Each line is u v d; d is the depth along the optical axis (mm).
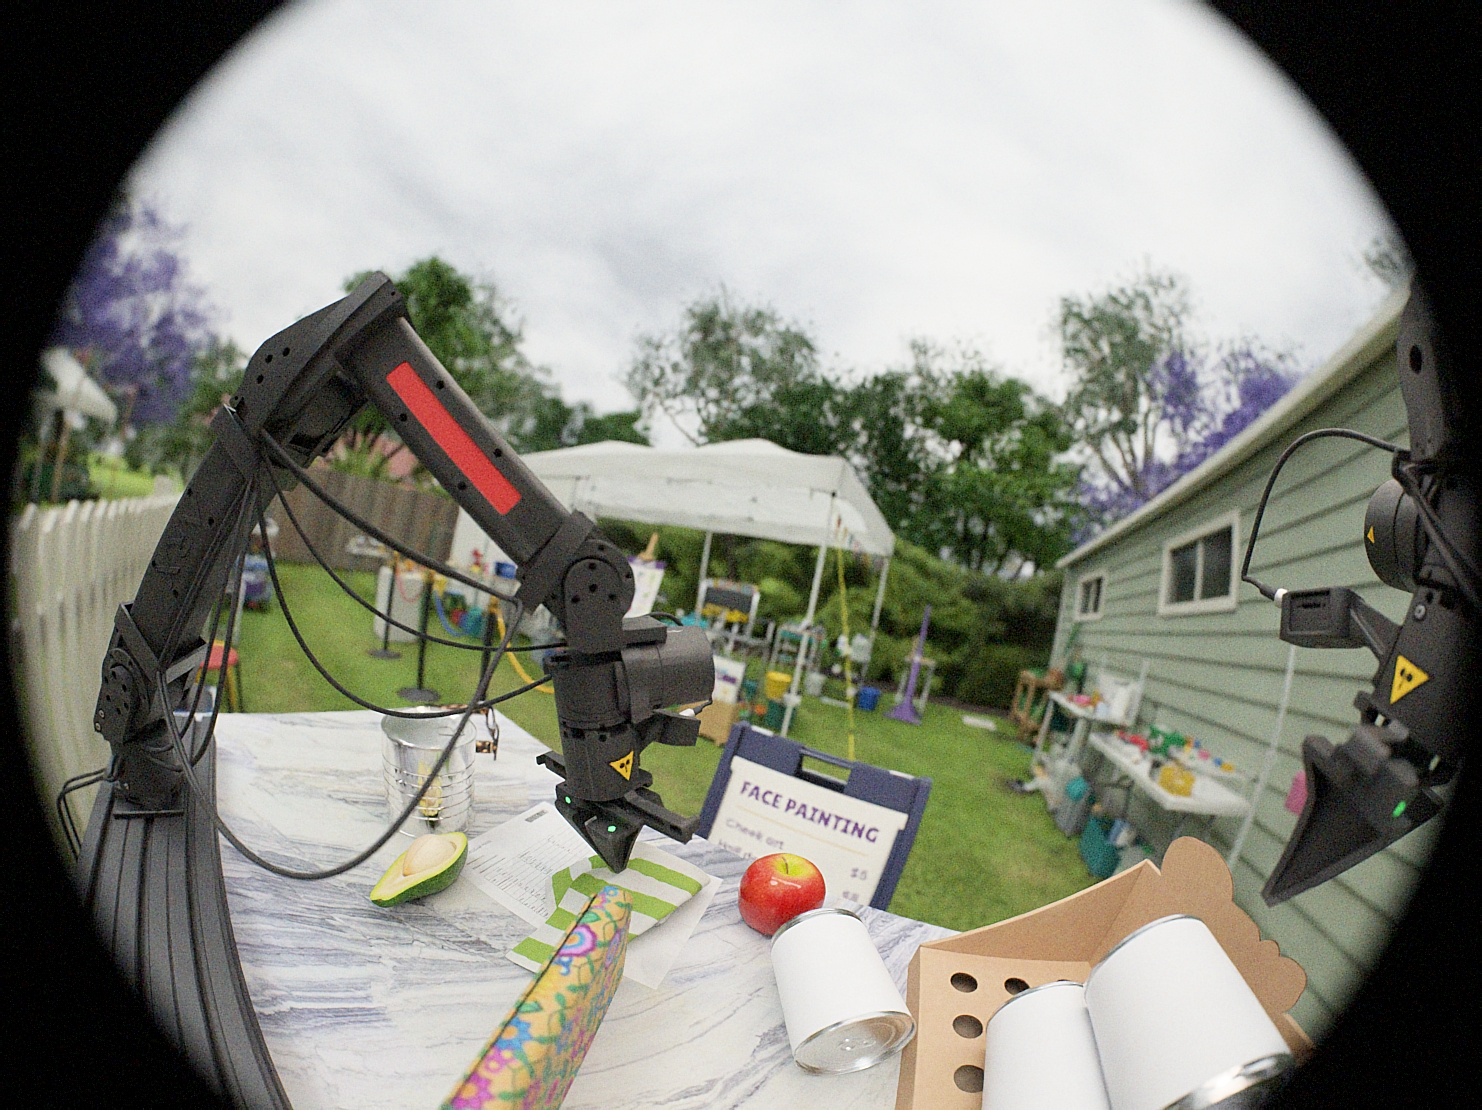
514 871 306
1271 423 871
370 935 160
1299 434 745
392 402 186
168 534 102
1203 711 1417
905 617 6822
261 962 77
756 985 239
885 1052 159
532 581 237
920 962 243
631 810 279
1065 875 1525
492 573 4123
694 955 264
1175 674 1833
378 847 124
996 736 4443
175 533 106
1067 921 221
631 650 282
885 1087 138
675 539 9433
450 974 167
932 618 6739
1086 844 1716
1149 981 76
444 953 182
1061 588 6085
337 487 5095
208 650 109
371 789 323
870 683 6887
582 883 292
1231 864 652
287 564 4342
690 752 2764
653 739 327
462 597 5042
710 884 368
